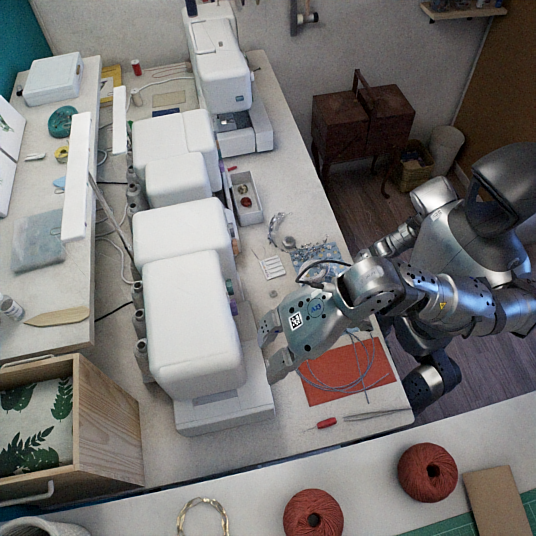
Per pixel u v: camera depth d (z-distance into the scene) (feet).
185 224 2.410
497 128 6.116
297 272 3.377
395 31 5.584
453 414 5.305
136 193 3.356
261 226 3.653
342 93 6.017
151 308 2.125
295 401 2.820
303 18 5.002
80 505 3.177
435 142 6.913
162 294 2.168
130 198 3.367
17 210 2.684
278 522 1.894
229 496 1.963
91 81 3.488
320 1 5.018
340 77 6.053
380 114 5.725
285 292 3.286
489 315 1.735
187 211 2.464
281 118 4.460
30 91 3.236
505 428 2.080
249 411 2.490
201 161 2.858
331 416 2.756
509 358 5.682
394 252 3.362
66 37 4.662
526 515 1.842
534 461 1.982
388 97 5.941
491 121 6.214
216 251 2.340
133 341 3.099
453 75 6.438
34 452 1.882
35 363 1.993
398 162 6.591
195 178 2.755
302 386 2.875
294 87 6.031
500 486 1.863
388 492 1.946
